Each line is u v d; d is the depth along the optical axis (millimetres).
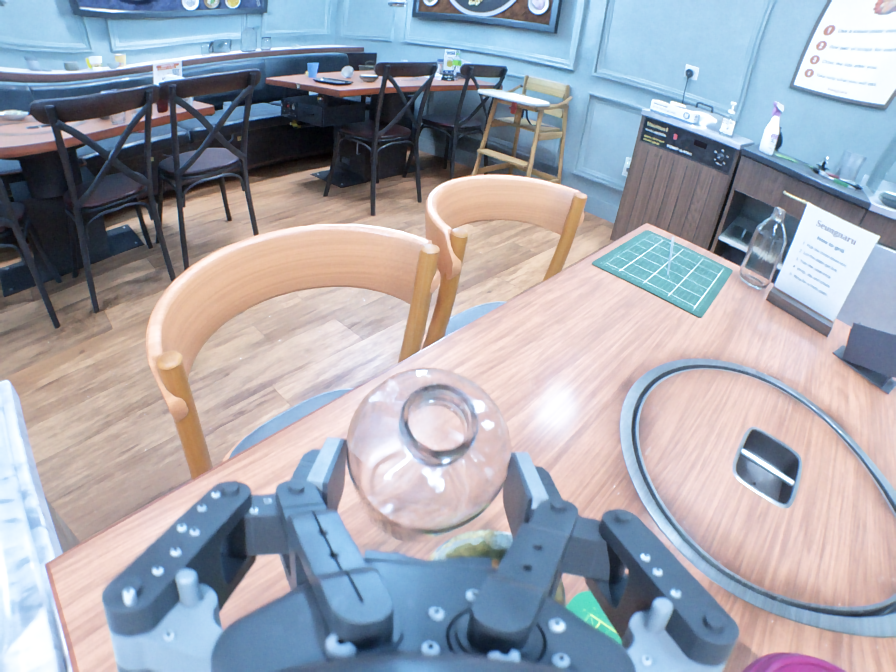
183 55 3252
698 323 720
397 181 3339
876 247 1543
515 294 2203
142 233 2363
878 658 303
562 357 605
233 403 1453
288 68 3418
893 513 423
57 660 310
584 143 3085
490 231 2769
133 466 1185
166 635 75
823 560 371
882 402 601
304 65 3514
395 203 2975
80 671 244
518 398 534
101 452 1196
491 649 77
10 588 338
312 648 75
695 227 2273
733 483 453
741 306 795
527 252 2593
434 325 912
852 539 392
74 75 2382
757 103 2198
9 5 2344
